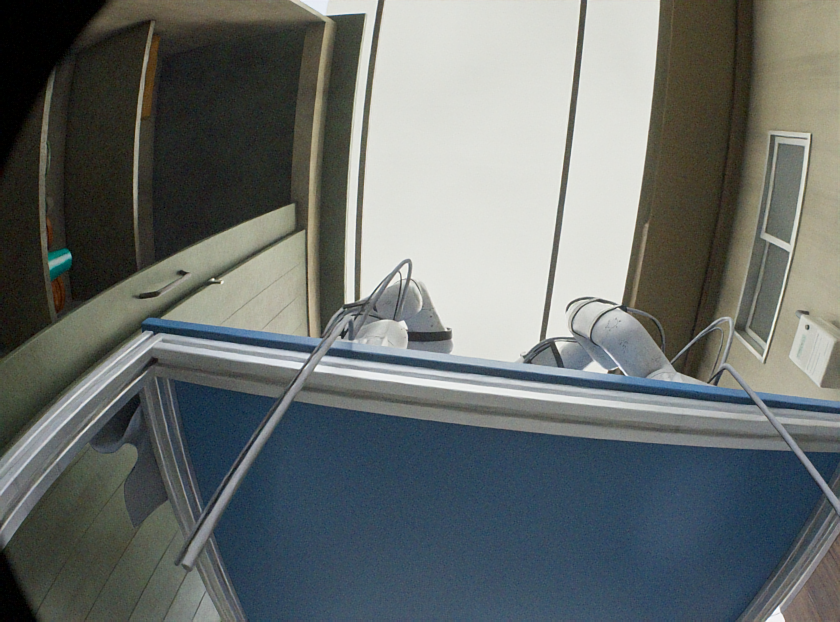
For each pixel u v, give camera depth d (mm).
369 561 726
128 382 477
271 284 1335
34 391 443
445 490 656
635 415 554
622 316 854
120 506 636
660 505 674
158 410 555
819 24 1185
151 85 1010
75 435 364
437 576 738
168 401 581
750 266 2010
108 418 425
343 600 779
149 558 711
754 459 643
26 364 423
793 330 1649
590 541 703
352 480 651
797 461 649
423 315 1102
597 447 626
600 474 646
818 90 1327
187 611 824
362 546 710
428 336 1110
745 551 734
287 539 711
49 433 316
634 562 729
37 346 448
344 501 669
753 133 1907
